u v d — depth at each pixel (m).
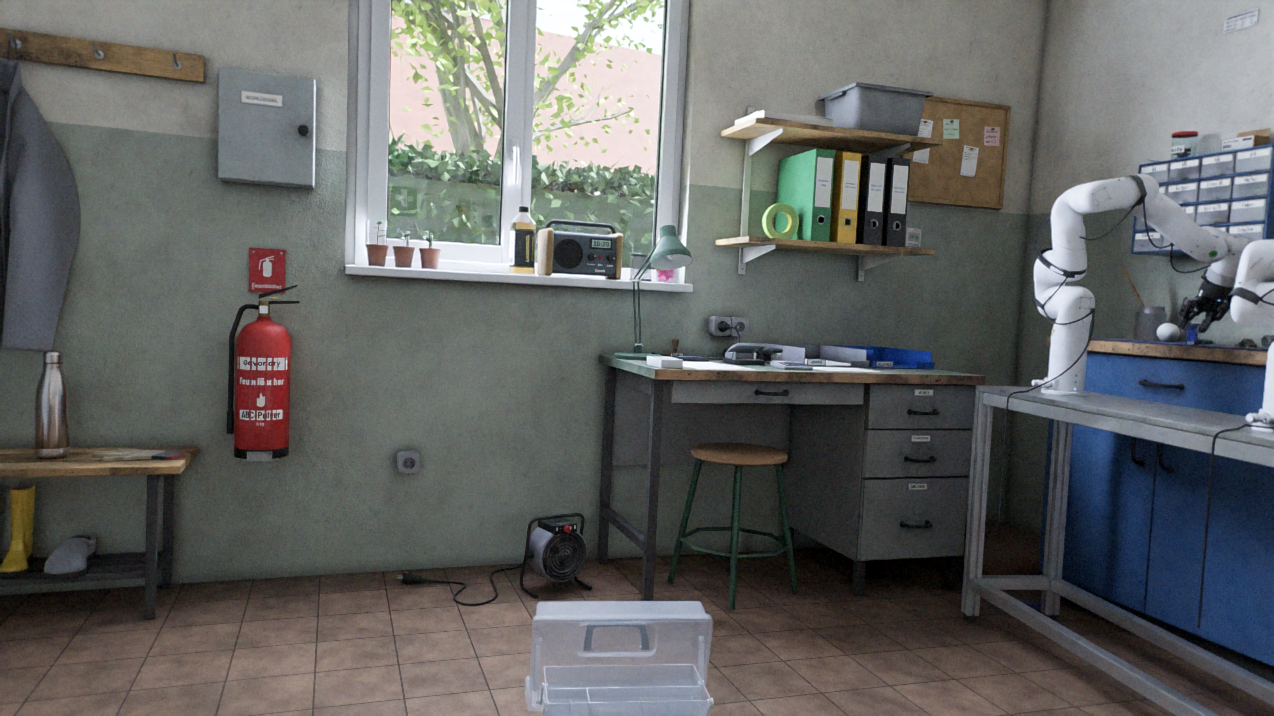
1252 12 2.916
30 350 2.562
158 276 2.759
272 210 2.848
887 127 3.234
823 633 2.653
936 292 3.678
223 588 2.816
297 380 2.909
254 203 2.829
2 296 2.539
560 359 3.185
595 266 3.125
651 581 2.766
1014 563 3.206
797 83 3.402
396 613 2.656
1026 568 3.211
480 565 3.153
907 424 3.000
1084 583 2.940
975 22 3.632
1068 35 3.624
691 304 3.331
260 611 2.632
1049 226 3.686
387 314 2.984
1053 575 2.857
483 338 3.092
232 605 2.672
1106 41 3.449
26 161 2.538
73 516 2.740
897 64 3.535
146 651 2.326
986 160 3.686
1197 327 2.648
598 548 3.244
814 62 3.418
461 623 2.598
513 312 3.118
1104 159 3.437
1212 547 2.529
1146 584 2.727
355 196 2.999
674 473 3.365
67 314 2.691
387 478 3.027
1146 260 3.253
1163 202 2.520
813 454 3.275
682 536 3.003
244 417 2.714
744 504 3.471
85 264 2.695
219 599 2.718
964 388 3.063
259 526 2.909
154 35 2.708
